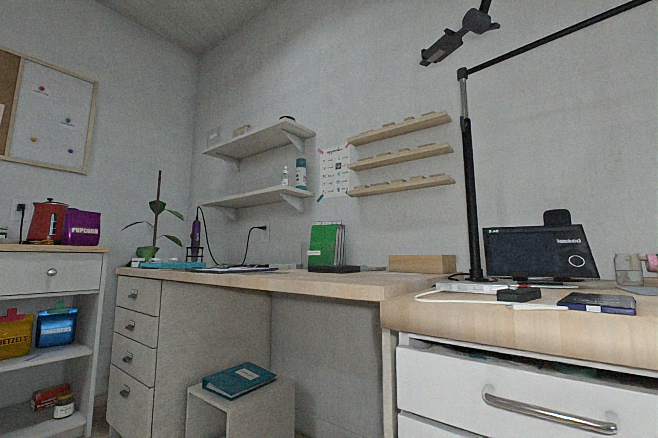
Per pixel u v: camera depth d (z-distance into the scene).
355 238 1.323
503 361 0.509
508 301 0.420
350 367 1.265
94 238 1.444
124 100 1.975
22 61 1.576
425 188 1.155
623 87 0.834
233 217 1.844
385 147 1.282
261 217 1.728
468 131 0.850
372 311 1.232
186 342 1.208
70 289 1.318
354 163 1.281
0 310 1.439
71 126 1.729
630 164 0.808
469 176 0.833
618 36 0.852
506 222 0.975
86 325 1.466
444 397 0.387
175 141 2.229
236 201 1.628
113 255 1.853
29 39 1.617
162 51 2.205
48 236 1.411
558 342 0.310
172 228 2.158
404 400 0.418
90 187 1.788
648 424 0.275
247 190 1.838
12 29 1.565
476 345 0.386
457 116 1.110
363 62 1.406
